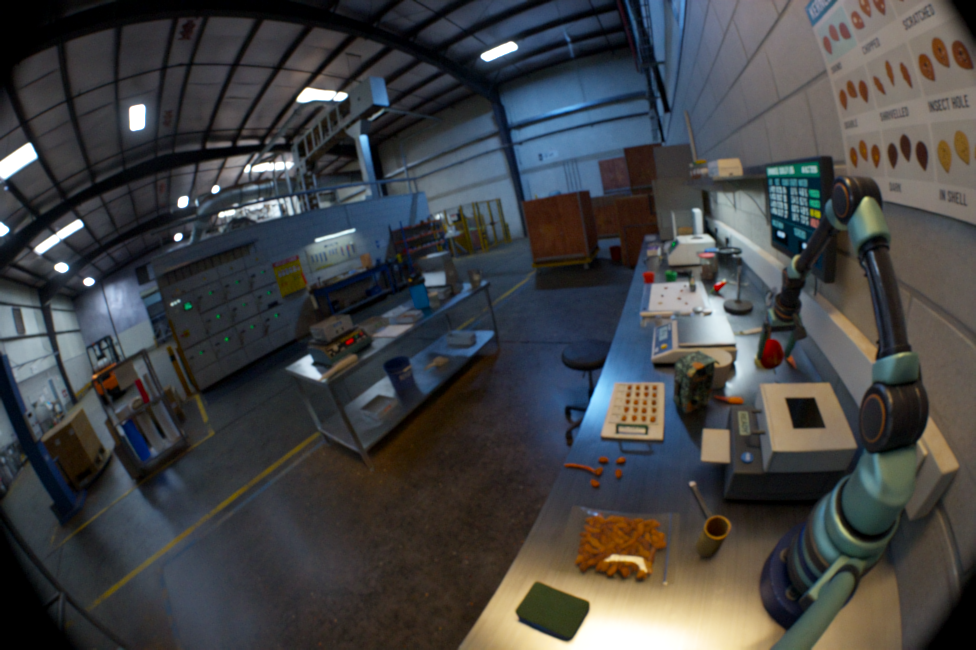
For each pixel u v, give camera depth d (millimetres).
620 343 1072
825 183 372
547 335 3514
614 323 3390
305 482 1811
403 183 17262
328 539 1323
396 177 17354
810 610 61
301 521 1445
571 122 11772
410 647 738
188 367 3820
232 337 4430
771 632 142
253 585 909
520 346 3399
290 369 1986
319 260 6611
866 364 291
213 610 640
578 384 2455
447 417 2409
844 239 405
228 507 1481
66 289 6310
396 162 16788
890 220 225
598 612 295
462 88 12338
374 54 7843
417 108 13242
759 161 904
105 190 4421
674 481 484
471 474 1762
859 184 174
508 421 2209
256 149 10621
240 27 3824
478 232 11844
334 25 5111
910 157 128
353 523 1450
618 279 4947
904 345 120
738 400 601
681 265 1805
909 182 148
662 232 2612
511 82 12169
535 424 2109
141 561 661
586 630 271
